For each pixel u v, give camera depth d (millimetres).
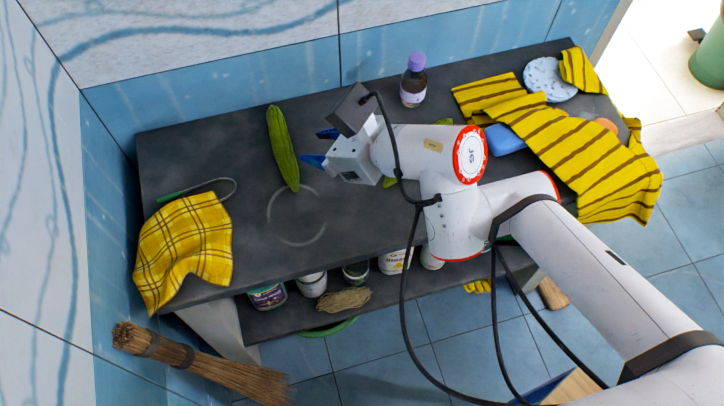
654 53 2134
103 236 831
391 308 1636
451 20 1001
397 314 1628
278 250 907
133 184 1073
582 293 591
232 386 1096
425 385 1531
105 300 772
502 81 1076
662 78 2074
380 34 979
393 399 1512
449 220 731
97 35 806
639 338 513
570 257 621
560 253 635
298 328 1305
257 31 890
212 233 902
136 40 835
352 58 1014
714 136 1935
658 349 486
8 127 610
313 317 1318
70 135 798
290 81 1020
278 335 1297
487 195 749
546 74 1072
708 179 1861
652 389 429
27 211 606
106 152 951
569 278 613
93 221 804
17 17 709
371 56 1024
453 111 1047
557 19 1086
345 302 1300
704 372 440
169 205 927
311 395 1515
